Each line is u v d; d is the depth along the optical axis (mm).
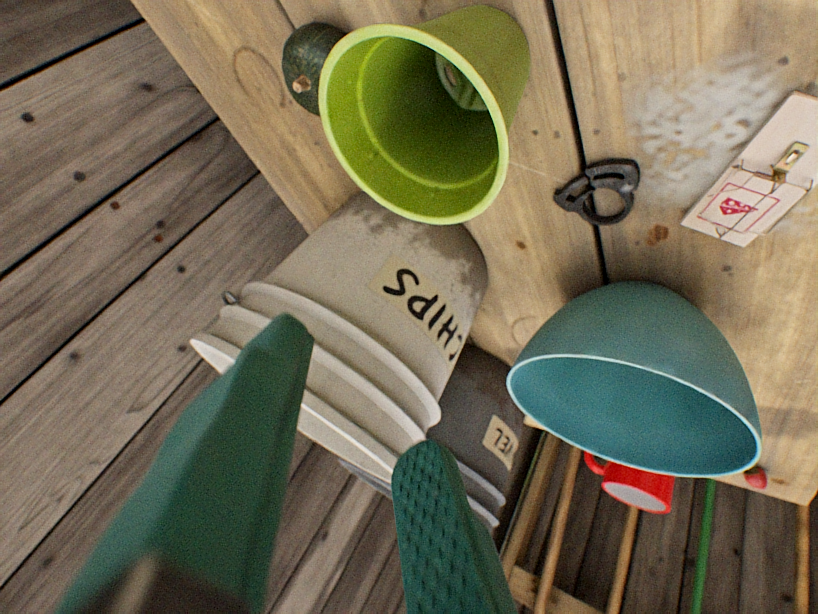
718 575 1074
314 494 702
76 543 431
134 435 477
